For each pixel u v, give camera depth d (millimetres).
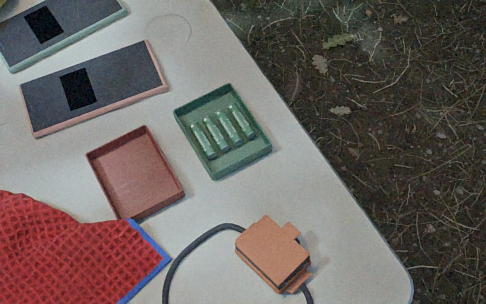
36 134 697
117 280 615
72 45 764
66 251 619
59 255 621
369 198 1404
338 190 649
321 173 660
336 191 649
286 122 692
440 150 1448
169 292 611
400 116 1498
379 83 1546
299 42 1621
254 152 659
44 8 780
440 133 1466
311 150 673
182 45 752
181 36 759
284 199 649
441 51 1578
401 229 1365
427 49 1584
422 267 1322
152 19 775
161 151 667
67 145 698
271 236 599
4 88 741
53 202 666
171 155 682
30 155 695
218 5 1700
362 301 594
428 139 1464
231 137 673
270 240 597
